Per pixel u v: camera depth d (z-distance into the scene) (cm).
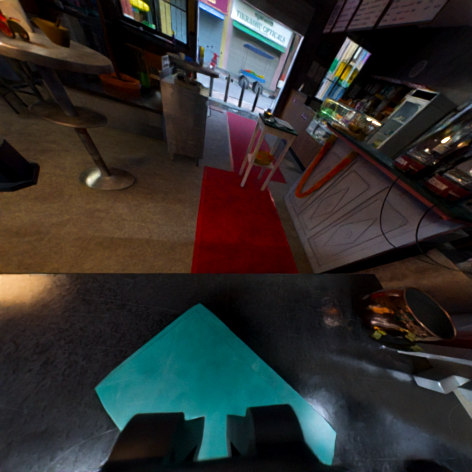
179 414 6.0
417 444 19.2
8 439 11.8
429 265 100.7
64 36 80.2
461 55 285.6
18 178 23.8
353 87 438.4
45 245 103.6
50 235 108.3
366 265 139.2
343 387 20.7
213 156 256.7
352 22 262.1
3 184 23.0
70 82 173.8
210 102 470.3
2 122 161.2
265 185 223.8
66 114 104.4
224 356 14.5
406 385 23.4
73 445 12.4
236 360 14.6
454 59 293.5
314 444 12.7
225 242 150.9
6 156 22.4
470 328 48.7
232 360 14.5
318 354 22.3
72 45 90.1
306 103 363.1
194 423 7.7
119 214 135.3
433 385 22.3
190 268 124.2
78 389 14.2
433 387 22.3
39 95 185.5
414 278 106.9
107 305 18.6
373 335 24.9
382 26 212.0
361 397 20.6
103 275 20.4
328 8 318.8
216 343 14.9
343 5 287.0
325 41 357.8
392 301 23.1
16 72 233.4
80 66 76.9
